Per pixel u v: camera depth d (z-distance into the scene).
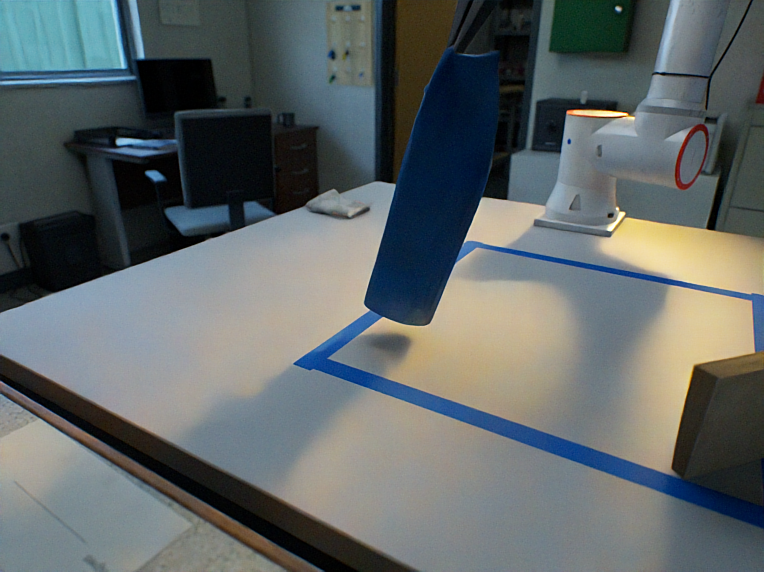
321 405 0.568
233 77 3.946
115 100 3.242
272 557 0.359
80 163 3.149
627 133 1.013
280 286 0.850
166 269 0.910
